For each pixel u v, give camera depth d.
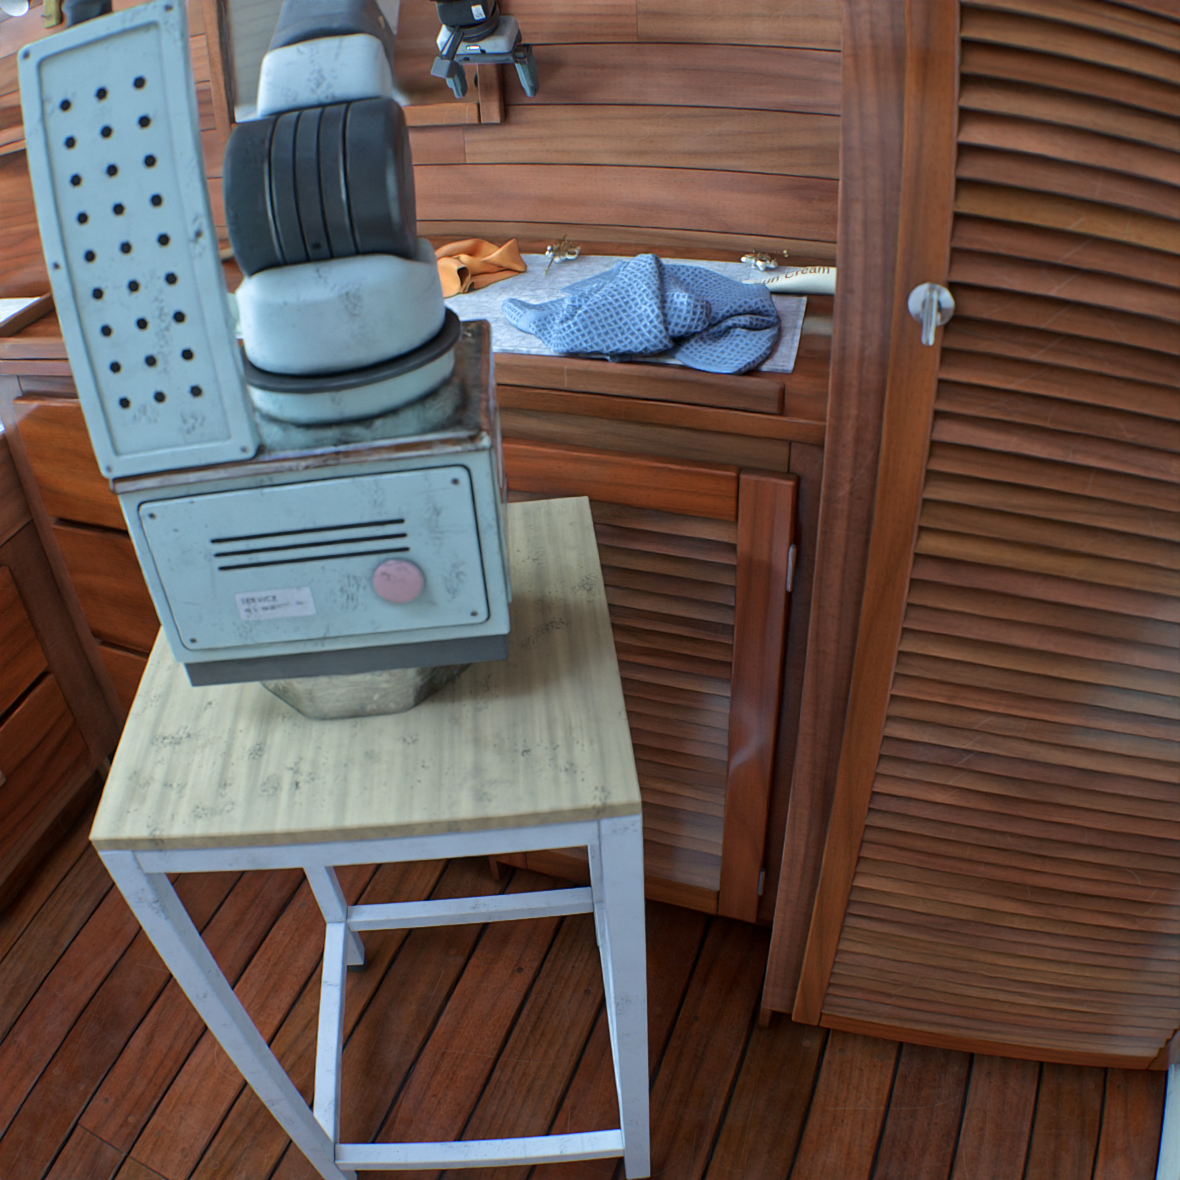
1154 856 0.872
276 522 0.637
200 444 0.599
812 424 0.891
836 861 1.006
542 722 0.753
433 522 0.651
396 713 0.765
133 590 1.386
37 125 0.458
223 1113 1.212
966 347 0.661
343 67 0.590
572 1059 1.298
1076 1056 1.090
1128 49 0.498
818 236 1.263
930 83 0.561
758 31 1.121
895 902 1.020
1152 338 0.607
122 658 1.505
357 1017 1.358
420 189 1.405
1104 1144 1.085
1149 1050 1.051
